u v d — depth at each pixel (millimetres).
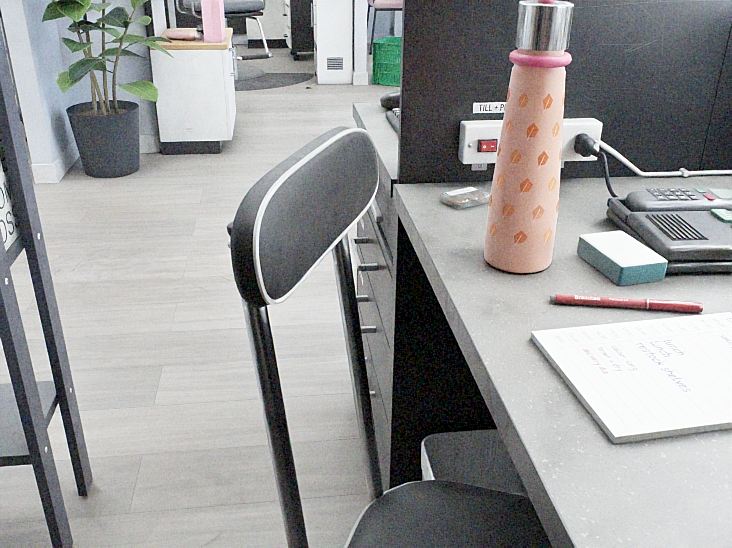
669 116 1024
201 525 1412
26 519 1421
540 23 654
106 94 3336
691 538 430
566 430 521
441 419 1212
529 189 713
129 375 1877
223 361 1942
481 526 792
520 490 1275
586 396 546
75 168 3450
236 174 3394
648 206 838
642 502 456
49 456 1252
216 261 2517
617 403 539
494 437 1220
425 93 964
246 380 1862
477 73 961
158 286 2339
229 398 1791
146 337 2050
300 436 1661
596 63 976
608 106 1006
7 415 1302
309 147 598
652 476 478
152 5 3503
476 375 621
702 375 574
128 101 3425
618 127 1021
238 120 4328
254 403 1773
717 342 620
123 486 1507
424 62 946
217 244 2650
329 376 1883
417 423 1209
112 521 1419
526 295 711
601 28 956
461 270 762
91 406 1755
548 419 532
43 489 1239
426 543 768
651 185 1021
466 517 804
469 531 784
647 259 734
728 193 861
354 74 5281
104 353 1972
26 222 1208
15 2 2922
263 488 1506
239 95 4961
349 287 738
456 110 980
